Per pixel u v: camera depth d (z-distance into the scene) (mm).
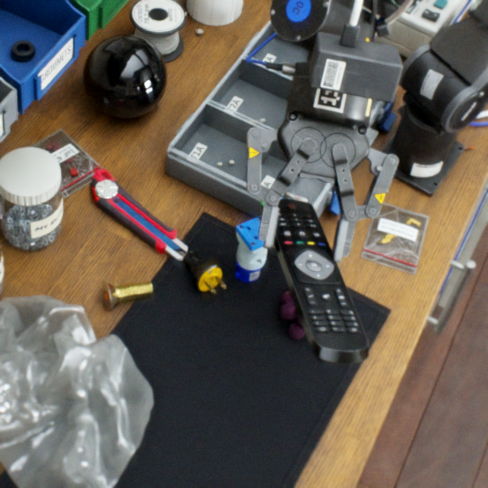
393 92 798
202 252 1105
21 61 948
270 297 1073
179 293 1067
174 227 1128
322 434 973
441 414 1995
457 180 1207
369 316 1066
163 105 1252
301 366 1020
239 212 1150
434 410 1999
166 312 1050
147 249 1106
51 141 1199
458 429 1976
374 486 1886
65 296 1058
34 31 980
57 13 963
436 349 2093
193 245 1110
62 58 938
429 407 2003
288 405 991
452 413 1998
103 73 1169
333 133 918
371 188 928
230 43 1337
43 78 917
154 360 1012
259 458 952
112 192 1130
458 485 1899
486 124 1269
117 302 1058
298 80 915
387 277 1105
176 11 1292
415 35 1306
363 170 1206
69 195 1147
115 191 1131
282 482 938
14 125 1211
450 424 1982
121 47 1175
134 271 1085
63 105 1239
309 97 901
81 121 1224
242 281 1083
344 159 909
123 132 1217
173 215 1139
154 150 1202
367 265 1114
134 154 1195
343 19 874
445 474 1912
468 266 1263
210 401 987
